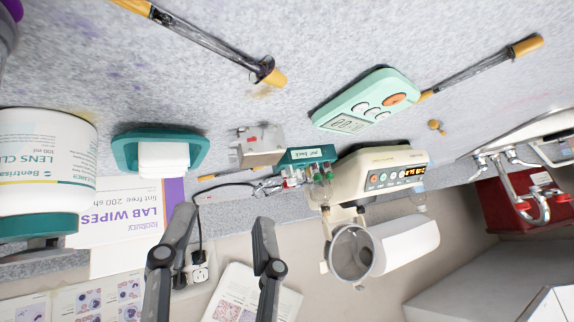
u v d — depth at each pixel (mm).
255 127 217
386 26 128
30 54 97
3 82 108
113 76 121
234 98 167
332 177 315
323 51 138
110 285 441
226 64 131
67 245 223
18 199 112
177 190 296
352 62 155
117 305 436
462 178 899
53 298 399
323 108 198
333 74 164
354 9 113
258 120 209
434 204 1026
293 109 203
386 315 709
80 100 132
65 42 96
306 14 110
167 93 144
